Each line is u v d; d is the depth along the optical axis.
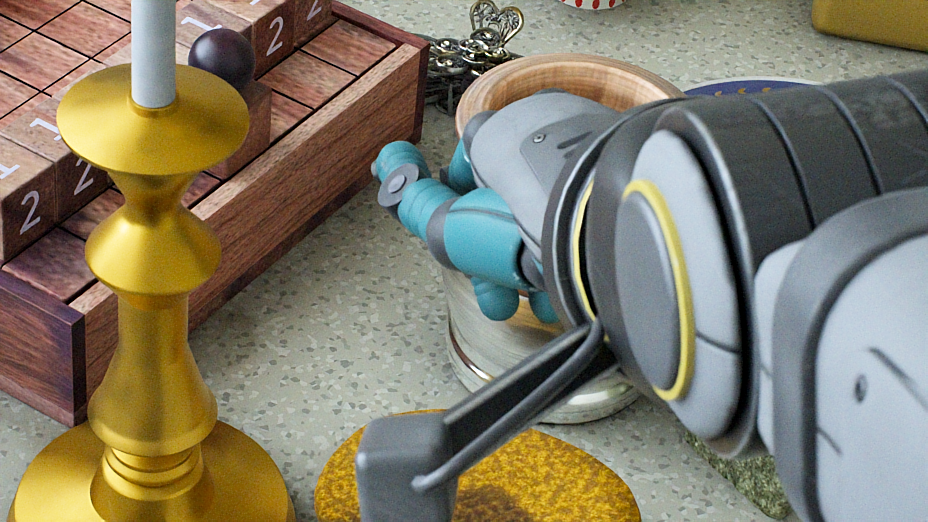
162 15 0.582
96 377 0.735
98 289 0.723
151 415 0.658
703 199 0.388
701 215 0.387
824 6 0.942
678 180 0.394
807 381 0.355
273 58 0.822
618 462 0.749
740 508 0.737
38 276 0.724
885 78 0.412
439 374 0.774
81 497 0.693
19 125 0.742
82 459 0.707
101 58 0.818
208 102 0.611
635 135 0.462
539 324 0.724
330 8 0.849
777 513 0.732
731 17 0.960
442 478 0.438
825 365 0.351
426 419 0.463
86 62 0.816
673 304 0.392
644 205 0.400
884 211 0.356
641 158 0.414
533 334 0.728
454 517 0.691
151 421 0.658
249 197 0.774
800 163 0.387
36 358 0.728
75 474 0.701
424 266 0.817
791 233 0.381
